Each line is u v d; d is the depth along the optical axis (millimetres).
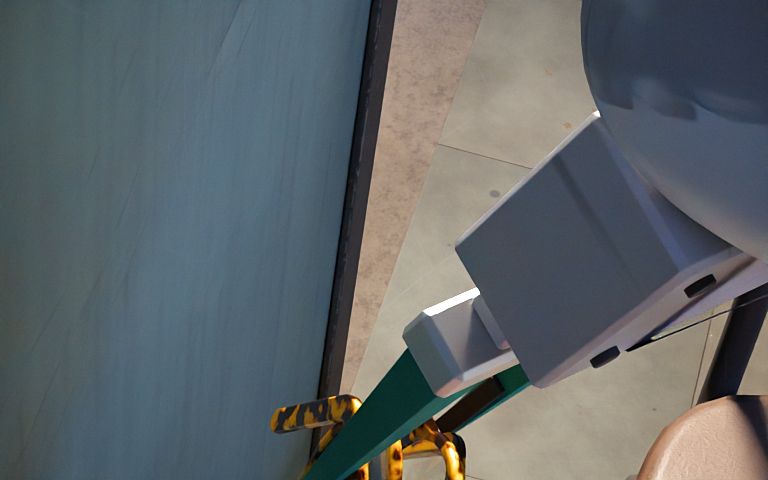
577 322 426
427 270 1732
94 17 603
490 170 1803
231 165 879
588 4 326
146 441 859
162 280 802
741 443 1103
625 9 315
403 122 1827
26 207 587
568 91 1867
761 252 319
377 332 1690
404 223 1760
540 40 1902
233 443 1102
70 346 684
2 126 544
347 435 515
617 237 409
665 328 459
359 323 1694
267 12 866
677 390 1684
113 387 767
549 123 1842
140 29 661
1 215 565
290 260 1126
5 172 558
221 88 814
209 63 779
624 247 408
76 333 687
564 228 420
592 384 1680
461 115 1838
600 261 415
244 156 904
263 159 954
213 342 955
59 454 710
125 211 709
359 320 1696
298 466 1432
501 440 1639
